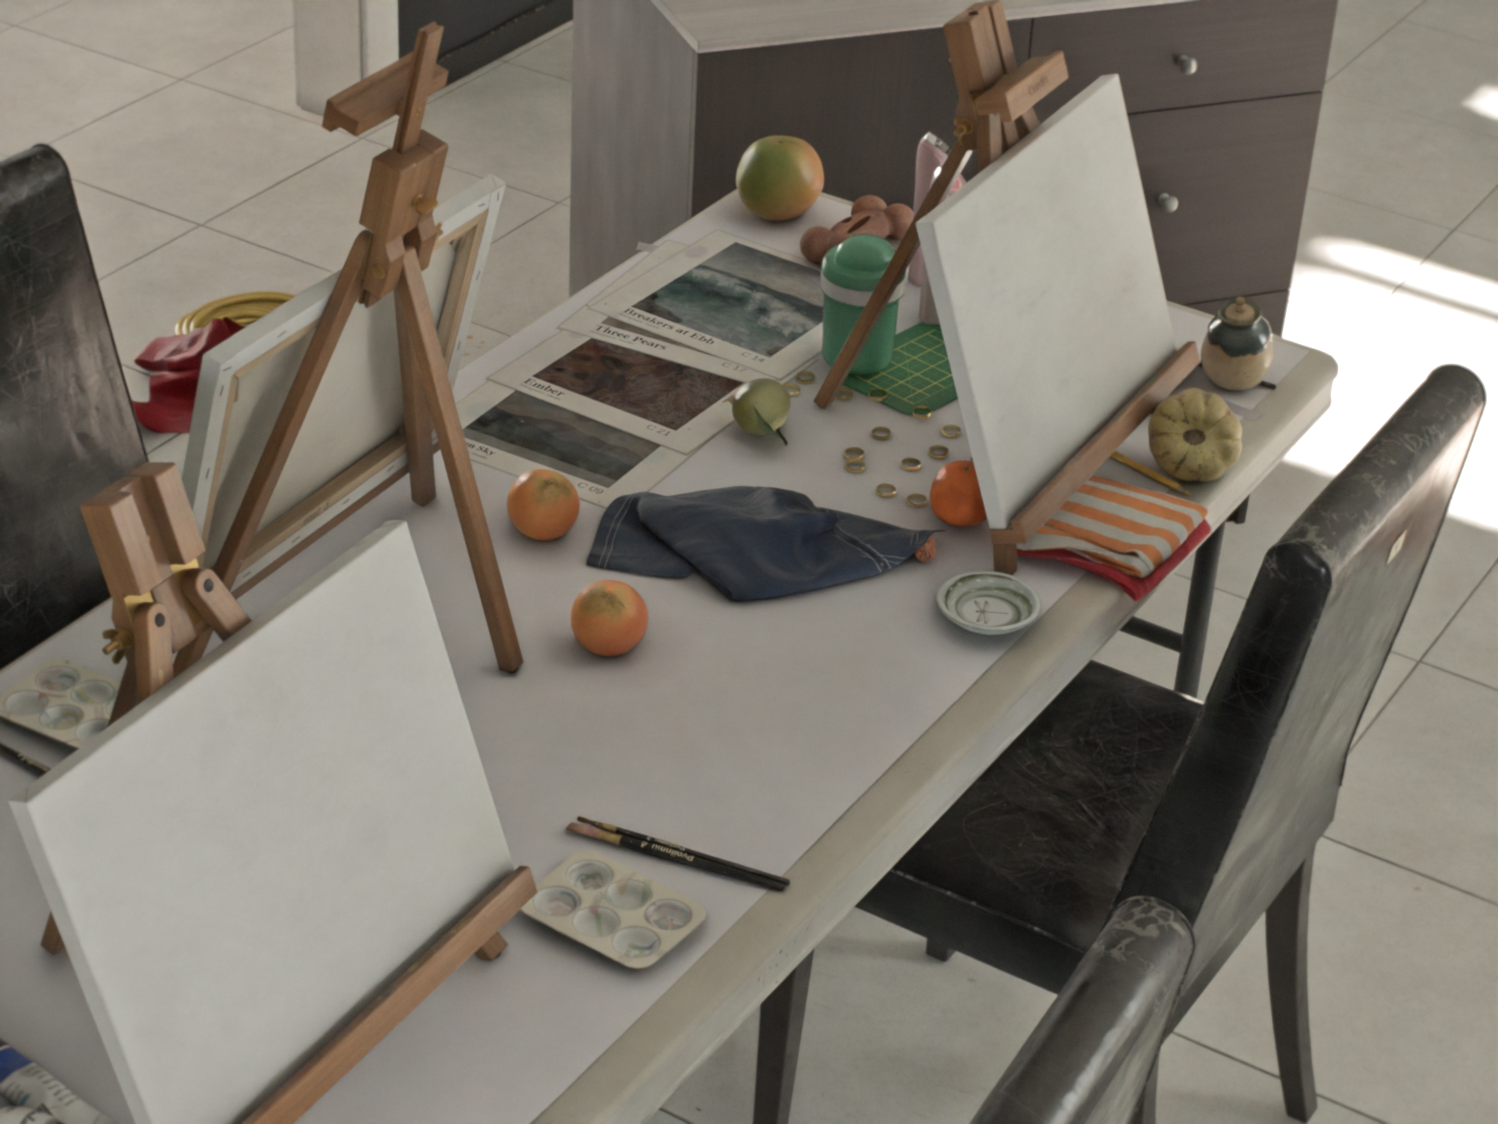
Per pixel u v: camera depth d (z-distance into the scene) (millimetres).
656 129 3634
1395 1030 3276
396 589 2068
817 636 2599
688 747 2451
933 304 3089
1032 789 2852
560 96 5380
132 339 4532
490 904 2140
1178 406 2807
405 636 2077
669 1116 3117
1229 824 2509
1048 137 2697
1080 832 2794
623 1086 2101
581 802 2382
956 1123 3125
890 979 3321
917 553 2705
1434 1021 3292
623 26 3696
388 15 5152
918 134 3610
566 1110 2077
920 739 2476
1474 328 4738
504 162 5128
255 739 1951
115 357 3012
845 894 2346
